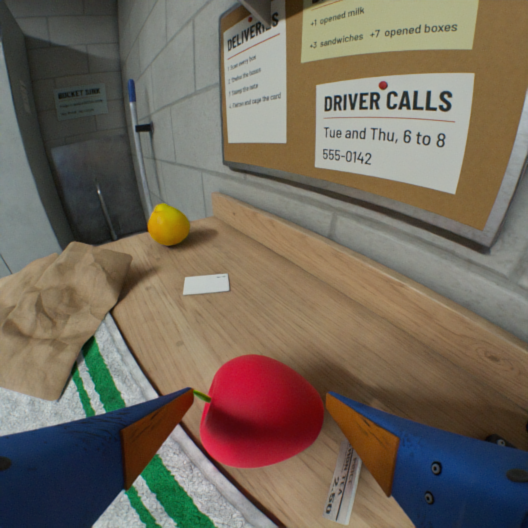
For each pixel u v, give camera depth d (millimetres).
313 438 113
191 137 528
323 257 301
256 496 109
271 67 234
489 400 150
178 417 98
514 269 142
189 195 675
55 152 1051
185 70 432
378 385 182
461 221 155
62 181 1161
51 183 1060
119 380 177
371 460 62
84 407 149
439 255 196
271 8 184
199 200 624
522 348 135
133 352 211
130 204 1512
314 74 198
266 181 366
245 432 96
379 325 246
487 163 123
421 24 103
